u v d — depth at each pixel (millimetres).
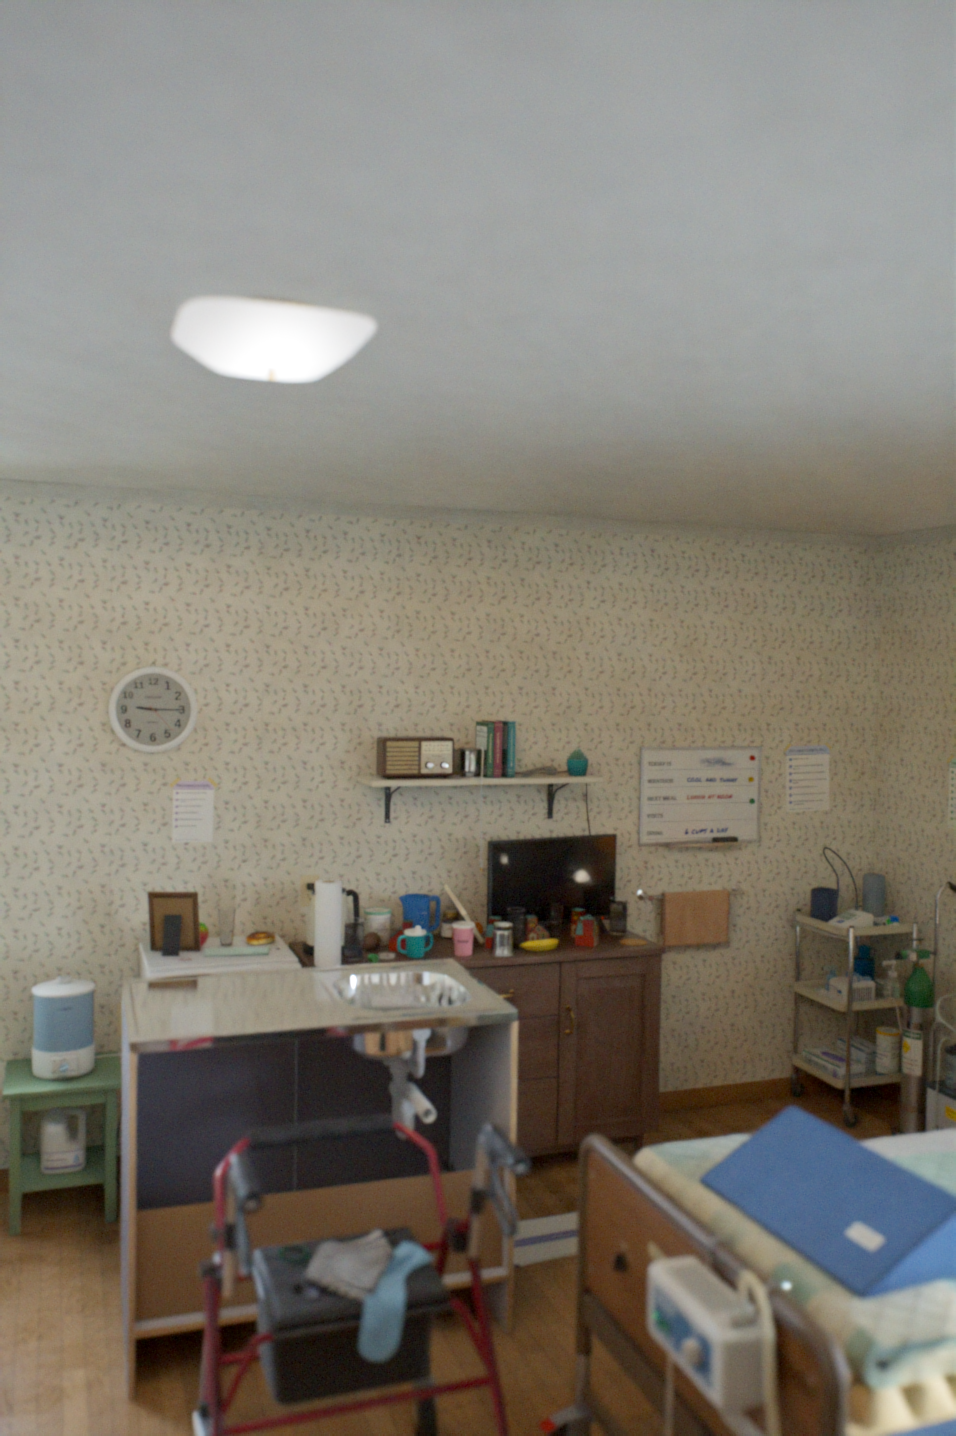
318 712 4340
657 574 4787
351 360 2352
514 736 4404
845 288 1871
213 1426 2196
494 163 1434
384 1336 2271
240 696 4243
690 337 2155
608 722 4737
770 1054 5052
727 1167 2457
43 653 4015
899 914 5019
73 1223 3815
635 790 4789
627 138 1361
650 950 4305
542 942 4232
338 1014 3134
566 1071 4223
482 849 4576
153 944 3964
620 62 1193
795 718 5032
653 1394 2330
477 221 1618
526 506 4357
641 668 4778
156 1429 2789
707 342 2185
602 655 4717
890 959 5072
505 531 4560
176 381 2547
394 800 4450
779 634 4990
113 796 4109
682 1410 2229
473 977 3527
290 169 1460
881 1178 2234
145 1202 3431
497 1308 3286
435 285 1889
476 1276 2471
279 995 3308
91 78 1242
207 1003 3217
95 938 4106
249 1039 2963
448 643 4499
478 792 4562
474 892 4571
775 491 3914
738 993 4987
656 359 2308
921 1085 4548
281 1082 3543
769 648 4976
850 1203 2211
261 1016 3105
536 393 2603
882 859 5124
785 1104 4983
